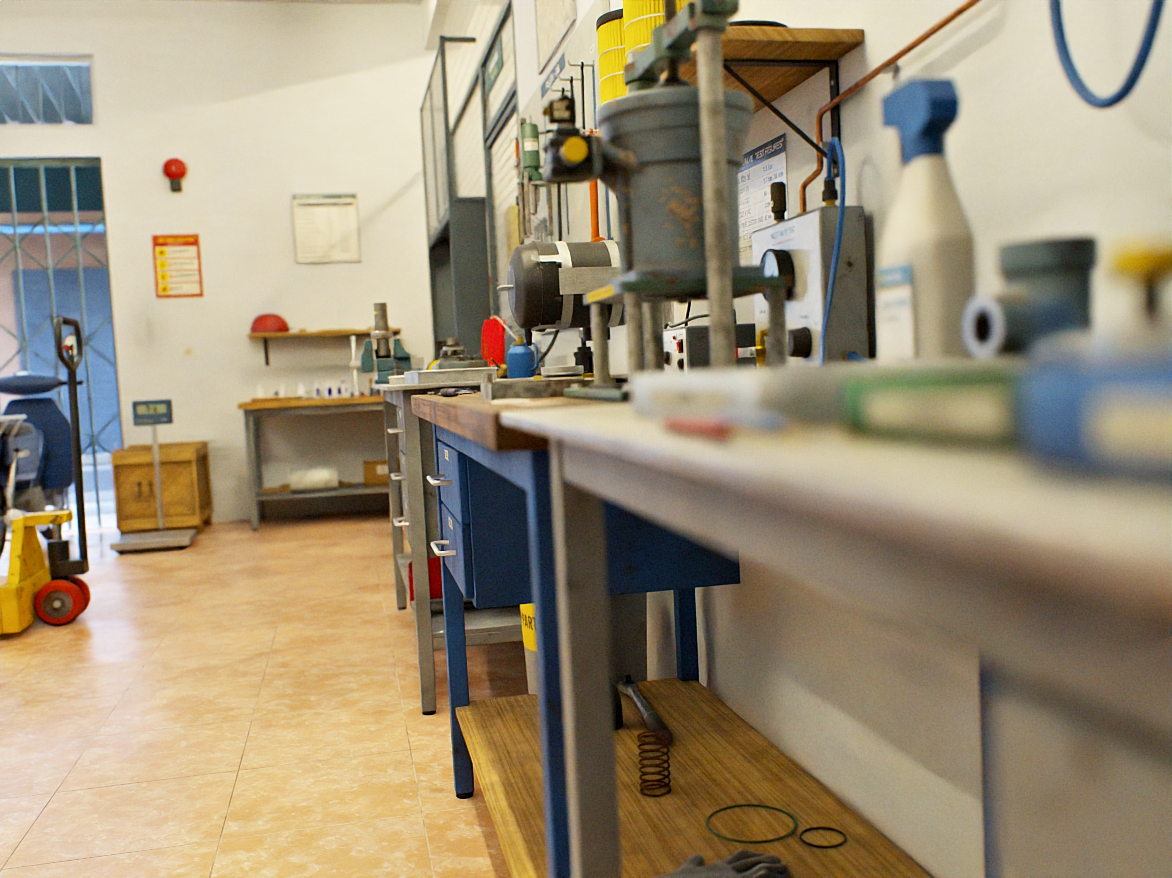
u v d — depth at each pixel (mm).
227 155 7262
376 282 7509
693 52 1561
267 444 7412
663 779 1764
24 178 8296
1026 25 1198
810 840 1577
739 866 1467
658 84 1261
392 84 7464
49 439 6583
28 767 2652
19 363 14137
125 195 7142
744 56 1594
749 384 557
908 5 1435
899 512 290
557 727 1106
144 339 7212
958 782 1436
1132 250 368
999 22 1246
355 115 7423
